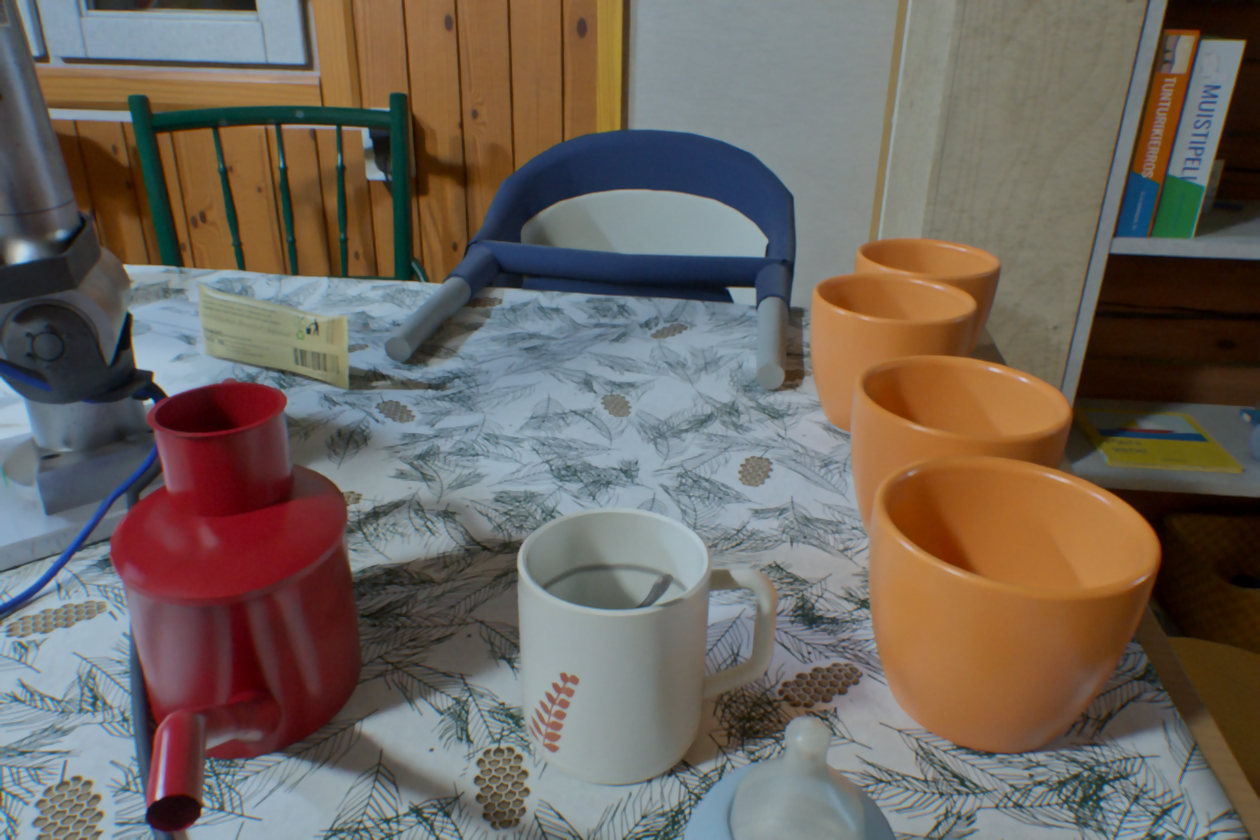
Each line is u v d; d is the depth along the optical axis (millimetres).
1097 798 414
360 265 1806
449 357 860
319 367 787
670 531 438
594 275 1050
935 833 396
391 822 394
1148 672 490
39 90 539
